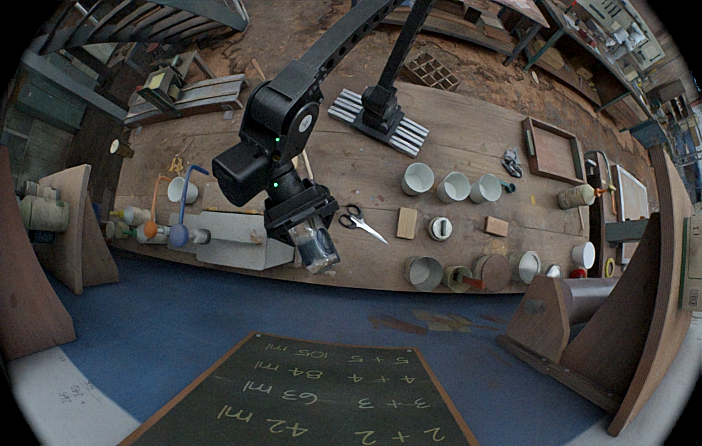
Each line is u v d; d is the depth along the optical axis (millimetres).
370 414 196
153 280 564
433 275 710
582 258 676
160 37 1221
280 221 342
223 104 733
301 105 244
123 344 202
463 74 1673
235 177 241
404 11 1432
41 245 249
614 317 151
